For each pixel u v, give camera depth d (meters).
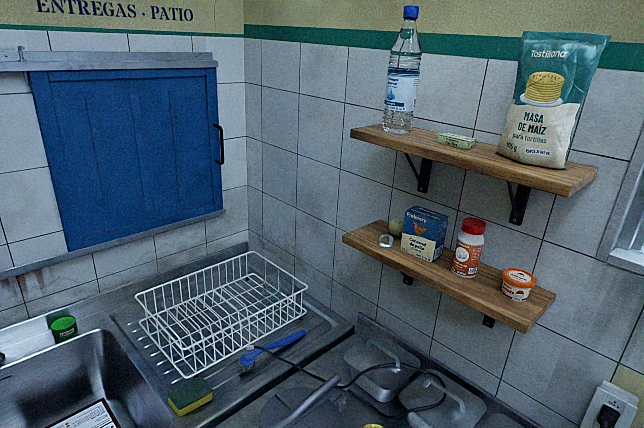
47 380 1.215
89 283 1.337
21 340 1.214
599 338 0.847
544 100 0.699
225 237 1.671
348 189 1.260
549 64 0.690
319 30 1.183
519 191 0.872
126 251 1.391
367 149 1.166
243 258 1.714
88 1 1.090
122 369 1.267
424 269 0.936
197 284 1.537
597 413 0.836
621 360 0.828
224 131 1.508
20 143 1.086
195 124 1.393
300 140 1.363
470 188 0.970
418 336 1.204
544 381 0.958
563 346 0.905
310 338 1.299
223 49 1.402
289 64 1.310
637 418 0.833
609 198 0.773
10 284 1.176
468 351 1.090
